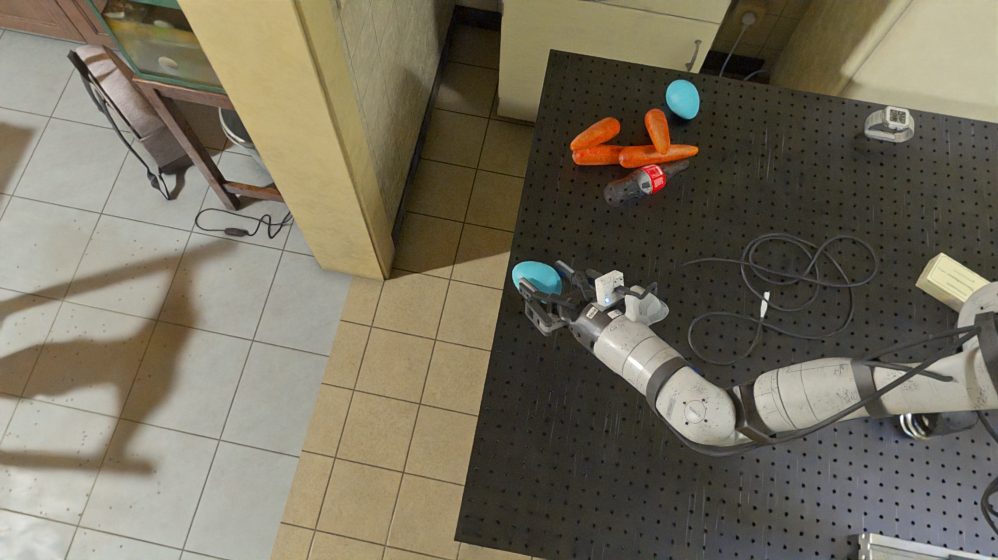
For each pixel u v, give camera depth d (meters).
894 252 1.375
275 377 2.205
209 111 2.527
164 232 2.366
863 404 0.699
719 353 1.301
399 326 2.267
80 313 2.266
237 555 2.028
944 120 1.478
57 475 2.096
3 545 2.029
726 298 1.337
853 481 1.227
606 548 1.184
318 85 1.361
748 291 1.343
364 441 2.142
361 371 2.215
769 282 1.350
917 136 1.464
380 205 2.003
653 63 2.047
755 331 1.316
